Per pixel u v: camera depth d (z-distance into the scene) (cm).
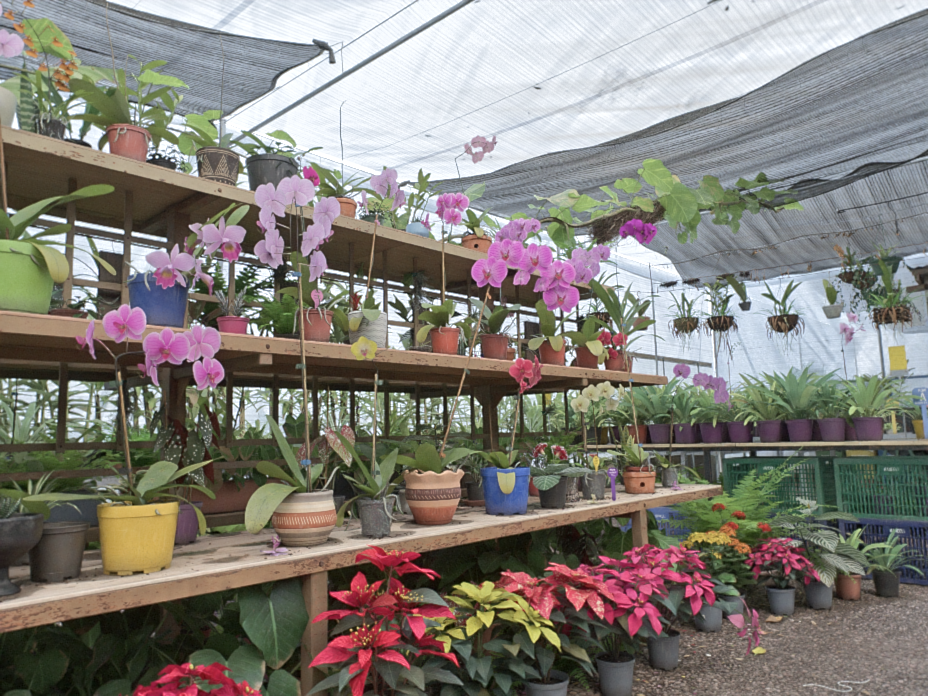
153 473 168.5
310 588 175.0
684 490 332.4
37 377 263.3
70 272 216.3
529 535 297.4
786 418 473.2
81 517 244.6
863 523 405.0
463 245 334.5
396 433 371.2
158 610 217.7
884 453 788.7
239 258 260.9
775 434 440.4
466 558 264.9
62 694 163.7
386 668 157.6
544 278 291.2
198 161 235.2
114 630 202.2
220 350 222.3
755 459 449.6
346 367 284.2
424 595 166.0
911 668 255.0
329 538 201.0
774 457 479.0
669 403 489.0
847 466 436.7
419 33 411.9
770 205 670.4
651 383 389.6
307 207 254.8
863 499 425.9
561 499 267.3
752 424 472.4
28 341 193.0
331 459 261.4
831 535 336.1
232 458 278.3
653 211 478.4
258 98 505.1
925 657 266.1
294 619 172.6
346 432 235.5
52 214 245.2
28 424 379.3
